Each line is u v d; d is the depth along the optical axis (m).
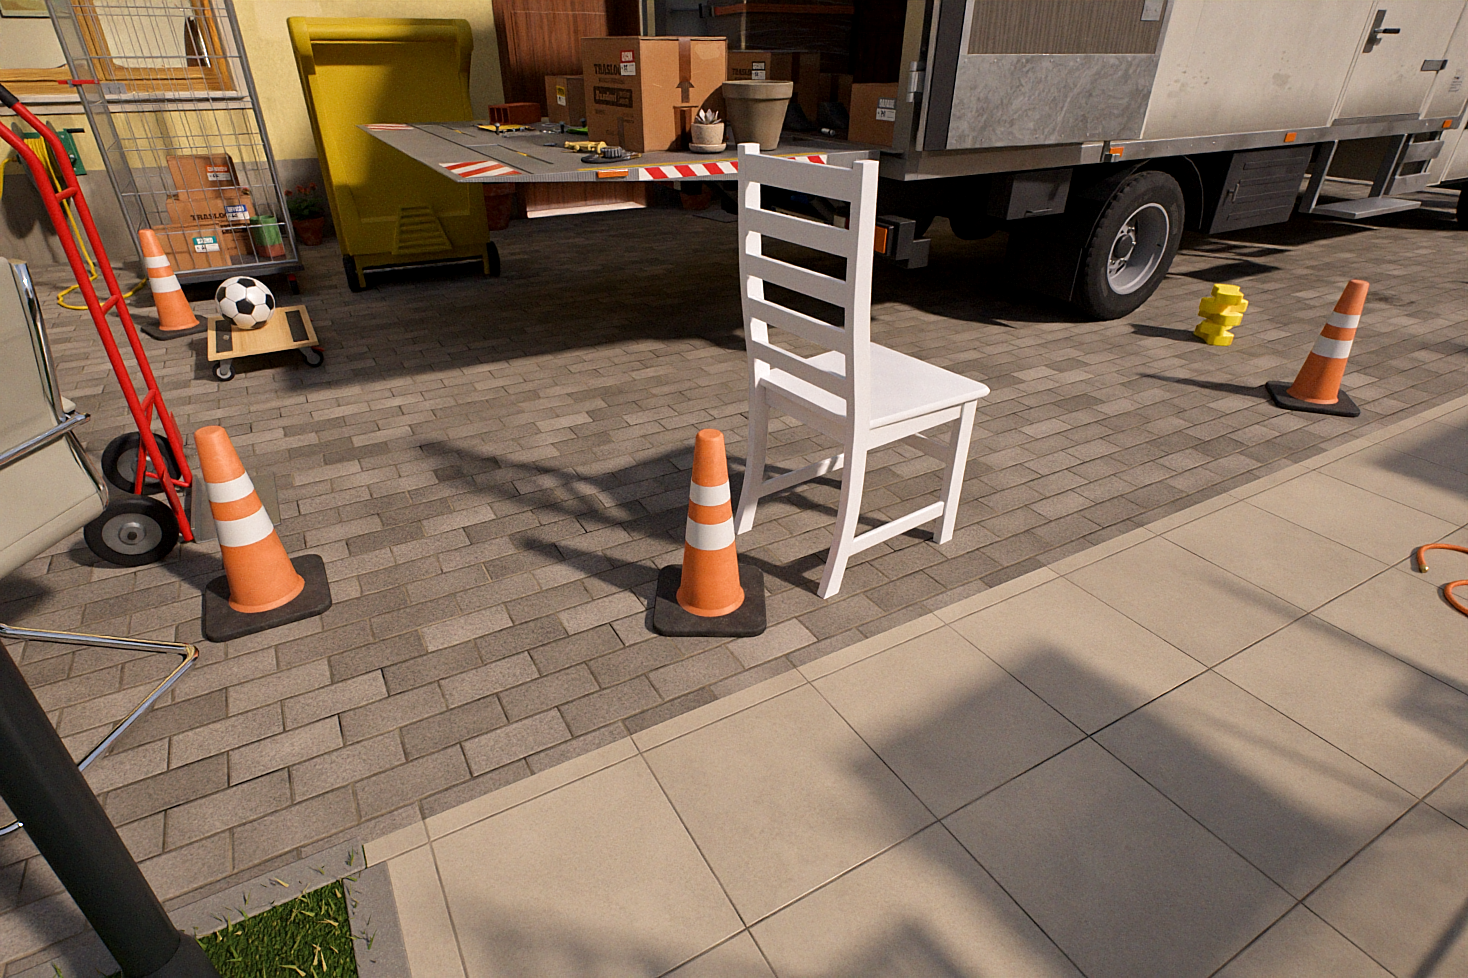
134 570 2.035
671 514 2.282
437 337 3.661
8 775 0.733
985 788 1.441
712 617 1.837
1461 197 5.704
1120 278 3.900
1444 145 4.832
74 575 2.016
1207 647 1.780
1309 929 1.212
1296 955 1.177
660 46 2.589
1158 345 3.576
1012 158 3.039
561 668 1.718
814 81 3.732
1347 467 2.542
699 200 6.431
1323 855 1.323
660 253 5.145
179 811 1.396
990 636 1.813
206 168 4.184
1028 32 2.659
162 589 1.965
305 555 2.057
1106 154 3.090
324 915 1.229
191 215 4.203
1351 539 2.171
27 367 1.364
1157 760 1.499
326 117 3.870
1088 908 1.241
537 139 3.113
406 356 3.437
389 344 3.574
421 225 4.267
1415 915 1.232
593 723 1.578
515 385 3.146
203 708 1.613
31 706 0.735
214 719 1.586
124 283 4.481
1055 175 3.201
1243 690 1.662
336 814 1.391
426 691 1.656
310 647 1.776
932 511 2.066
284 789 1.437
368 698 1.638
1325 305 4.132
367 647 1.777
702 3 4.249
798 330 1.746
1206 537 2.179
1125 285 3.846
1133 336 3.687
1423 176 4.733
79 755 1.506
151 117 4.810
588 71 2.878
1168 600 1.931
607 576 2.015
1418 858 1.318
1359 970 1.158
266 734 1.552
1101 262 3.615
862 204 1.463
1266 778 1.462
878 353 2.136
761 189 4.188
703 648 1.775
